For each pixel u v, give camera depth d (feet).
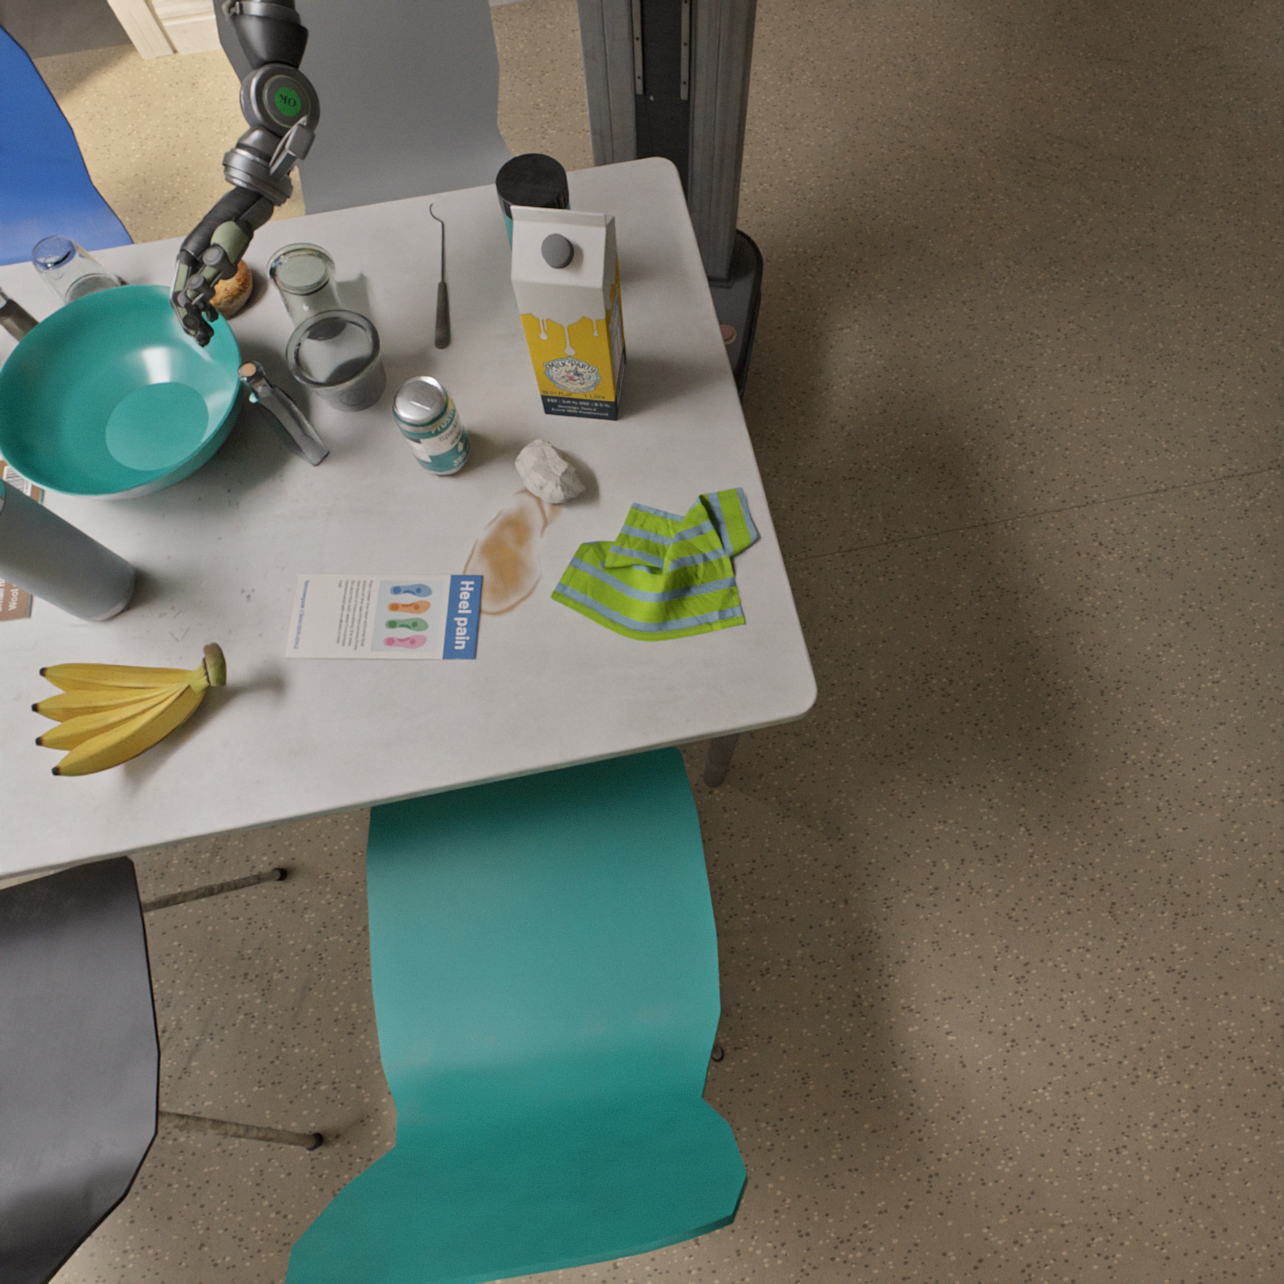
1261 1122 4.543
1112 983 4.787
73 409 3.233
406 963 3.523
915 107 7.081
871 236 6.628
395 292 3.496
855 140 6.969
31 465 3.011
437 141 4.732
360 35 4.203
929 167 6.856
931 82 7.175
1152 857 5.014
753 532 3.070
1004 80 7.167
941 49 7.304
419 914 3.578
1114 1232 4.387
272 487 3.195
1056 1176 4.476
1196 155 6.846
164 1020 4.808
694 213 5.001
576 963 3.526
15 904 3.614
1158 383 6.124
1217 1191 4.440
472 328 3.427
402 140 4.685
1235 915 4.897
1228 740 5.241
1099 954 4.839
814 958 4.859
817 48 7.336
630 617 2.981
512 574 3.052
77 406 3.242
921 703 5.355
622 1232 2.264
